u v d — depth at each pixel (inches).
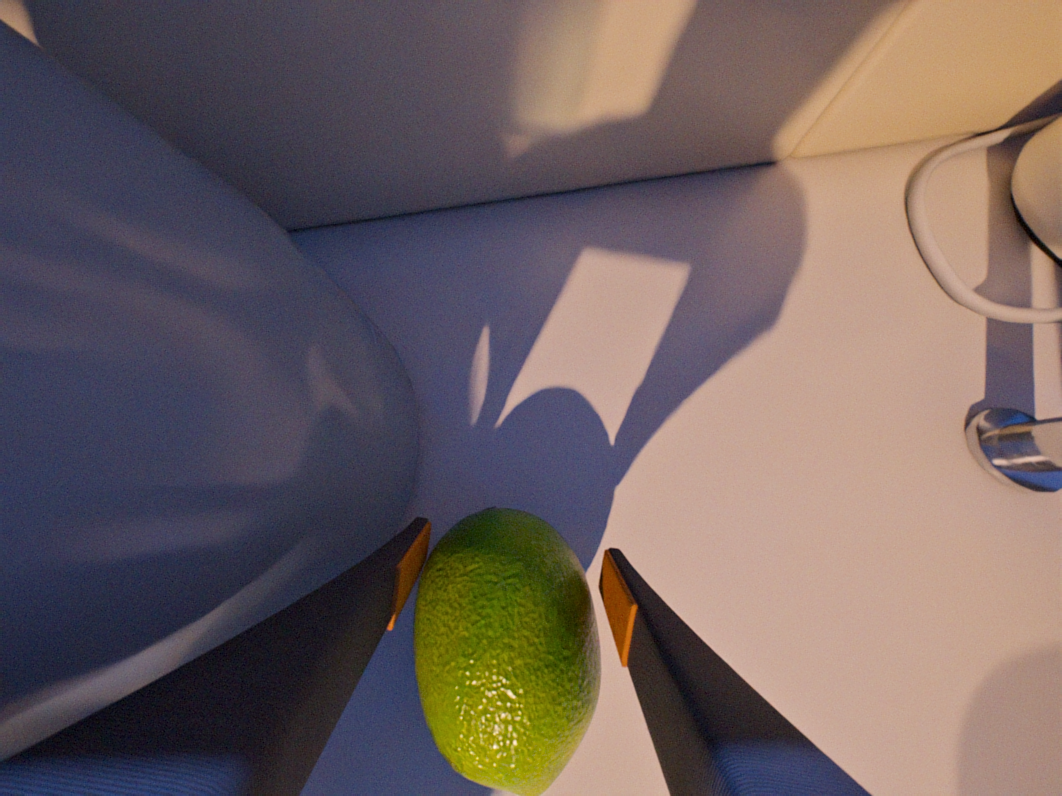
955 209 6.86
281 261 2.58
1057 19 5.54
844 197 6.94
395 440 3.81
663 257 6.35
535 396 5.36
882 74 5.81
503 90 4.90
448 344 5.67
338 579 2.41
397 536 3.15
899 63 5.69
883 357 5.67
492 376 5.47
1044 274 6.31
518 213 6.70
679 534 4.68
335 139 5.05
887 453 5.11
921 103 6.50
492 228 6.55
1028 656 4.23
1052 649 4.26
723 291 6.10
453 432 5.15
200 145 4.78
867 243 6.52
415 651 3.01
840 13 4.84
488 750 2.41
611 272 6.22
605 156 6.21
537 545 3.19
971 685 4.12
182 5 3.57
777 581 4.49
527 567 2.98
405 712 3.98
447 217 6.64
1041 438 4.61
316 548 2.69
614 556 3.44
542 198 6.84
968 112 6.92
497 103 5.04
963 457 5.10
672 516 4.76
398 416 3.98
